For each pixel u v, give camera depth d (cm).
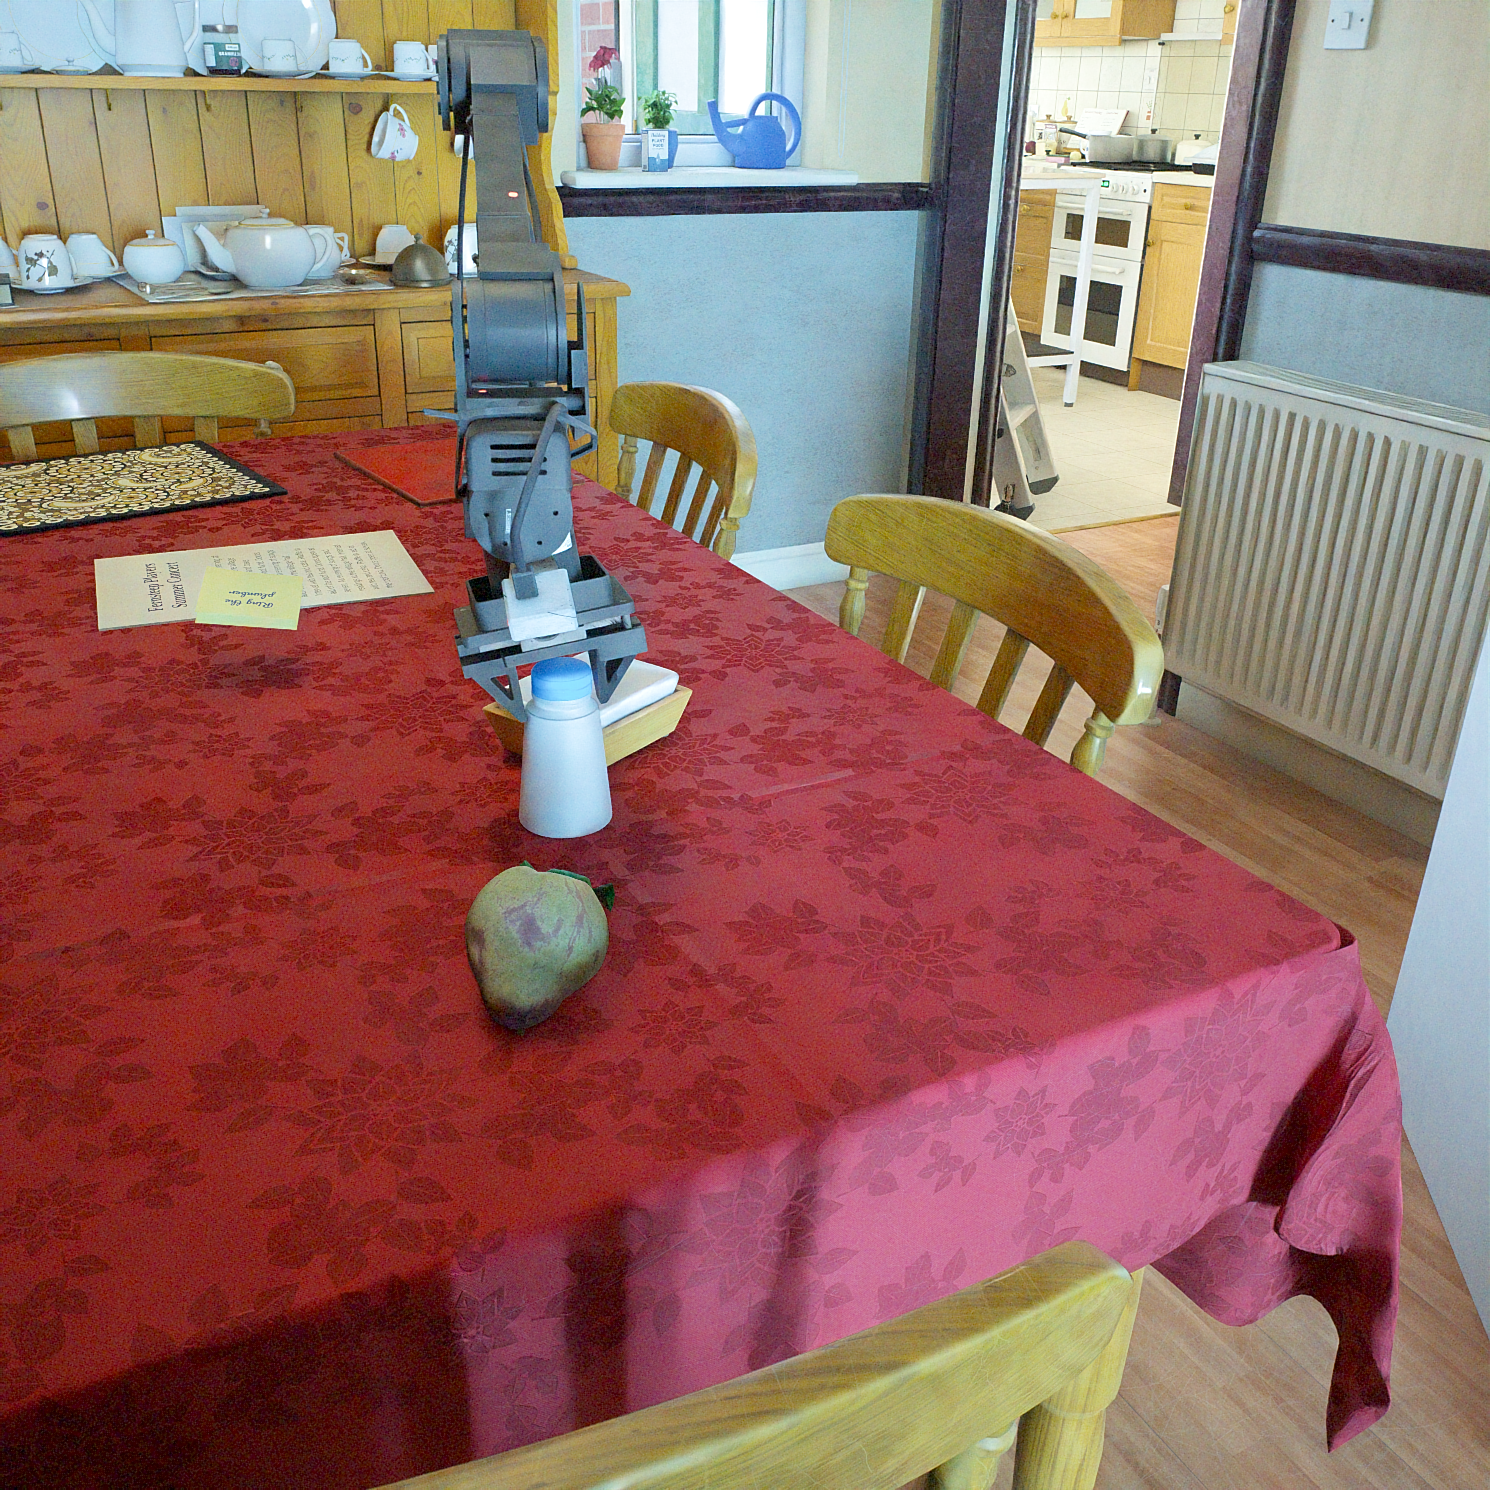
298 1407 58.3
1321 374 253.3
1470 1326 151.9
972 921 84.0
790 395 350.4
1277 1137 90.2
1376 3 230.3
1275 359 261.6
